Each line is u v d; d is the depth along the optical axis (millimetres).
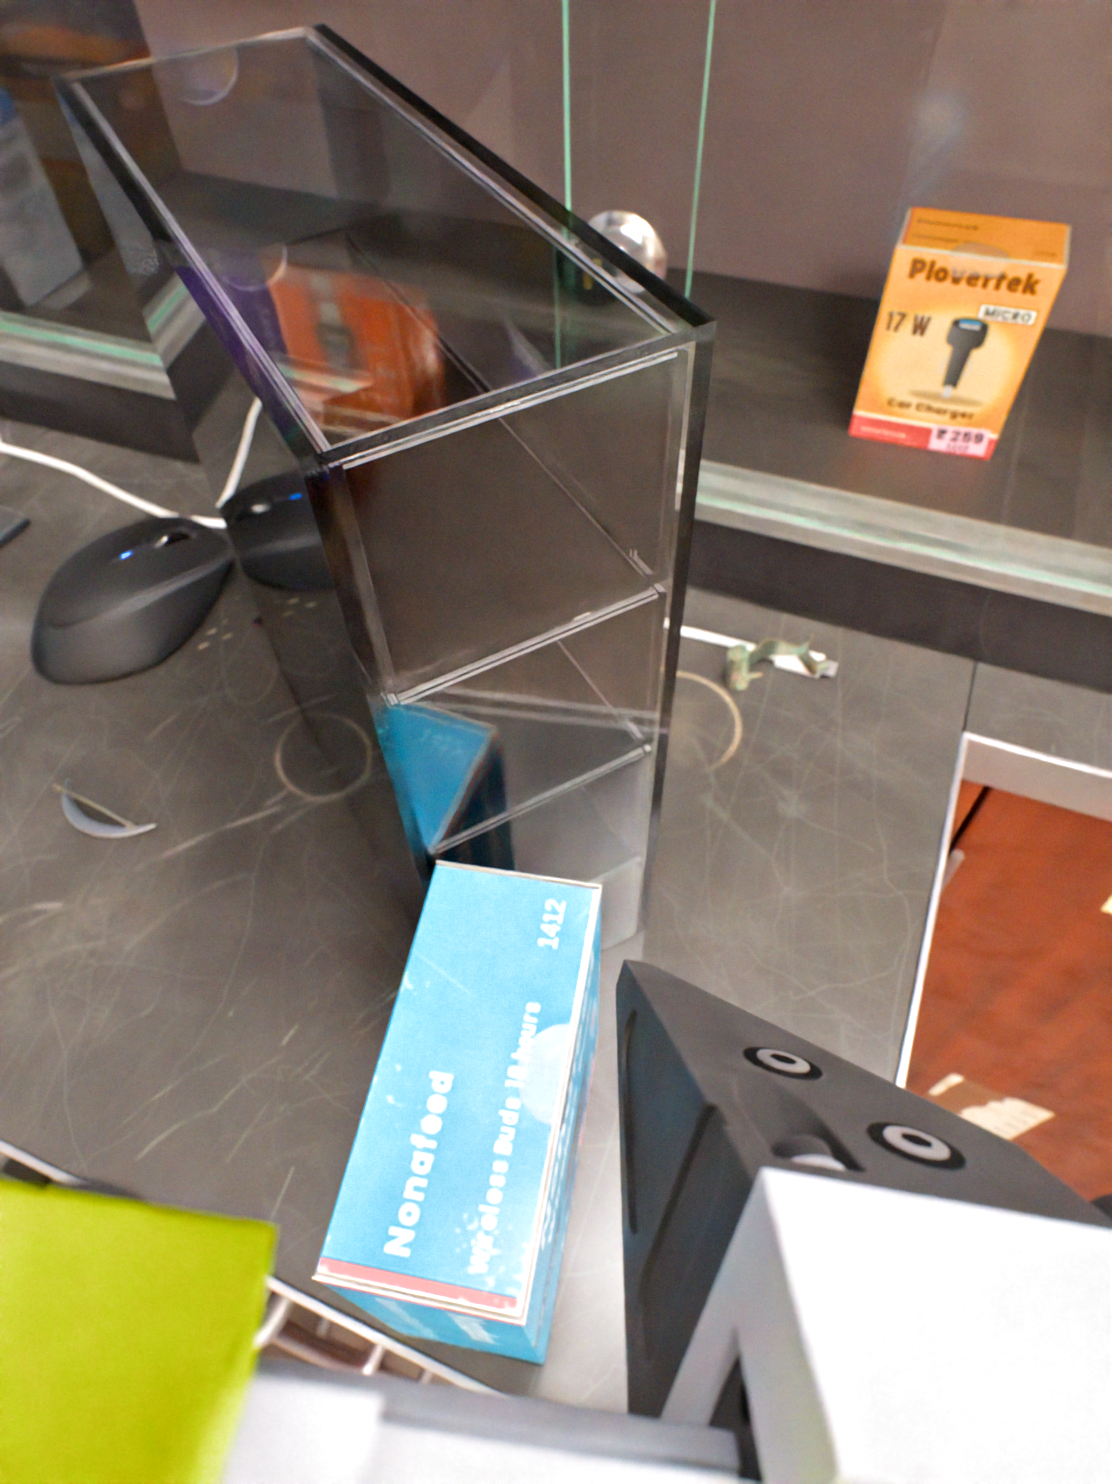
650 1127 99
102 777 374
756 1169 70
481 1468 54
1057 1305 61
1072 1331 60
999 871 448
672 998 116
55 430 522
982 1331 58
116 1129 290
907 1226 65
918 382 396
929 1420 52
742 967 316
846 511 392
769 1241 63
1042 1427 53
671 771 366
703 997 120
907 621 394
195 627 420
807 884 334
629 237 313
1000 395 389
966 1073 620
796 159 464
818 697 386
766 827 349
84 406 497
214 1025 310
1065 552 347
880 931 322
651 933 324
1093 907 441
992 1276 62
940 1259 63
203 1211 275
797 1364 55
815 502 396
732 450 424
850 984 311
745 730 377
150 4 532
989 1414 53
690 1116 86
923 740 371
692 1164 85
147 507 473
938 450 417
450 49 488
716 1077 89
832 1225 63
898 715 379
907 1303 59
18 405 519
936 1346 57
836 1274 60
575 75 474
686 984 125
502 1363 250
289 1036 307
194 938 329
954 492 401
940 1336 57
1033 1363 57
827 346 474
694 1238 81
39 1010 315
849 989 310
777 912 328
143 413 483
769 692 388
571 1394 245
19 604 437
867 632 407
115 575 402
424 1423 62
